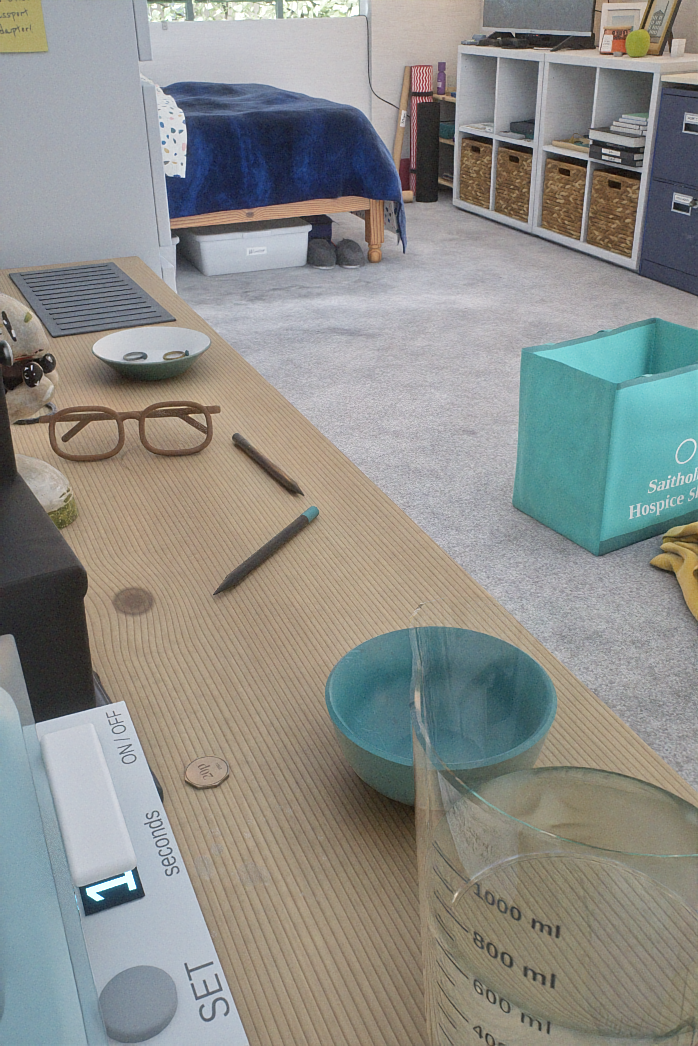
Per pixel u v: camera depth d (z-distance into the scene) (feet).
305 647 1.803
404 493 7.877
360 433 8.941
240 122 12.844
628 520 6.950
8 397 2.071
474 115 16.965
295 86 17.523
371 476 8.158
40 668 1.349
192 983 0.835
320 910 1.294
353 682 1.528
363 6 17.643
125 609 1.923
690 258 12.518
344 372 10.348
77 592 1.331
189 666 1.758
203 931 0.879
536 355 6.985
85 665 1.383
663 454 6.823
